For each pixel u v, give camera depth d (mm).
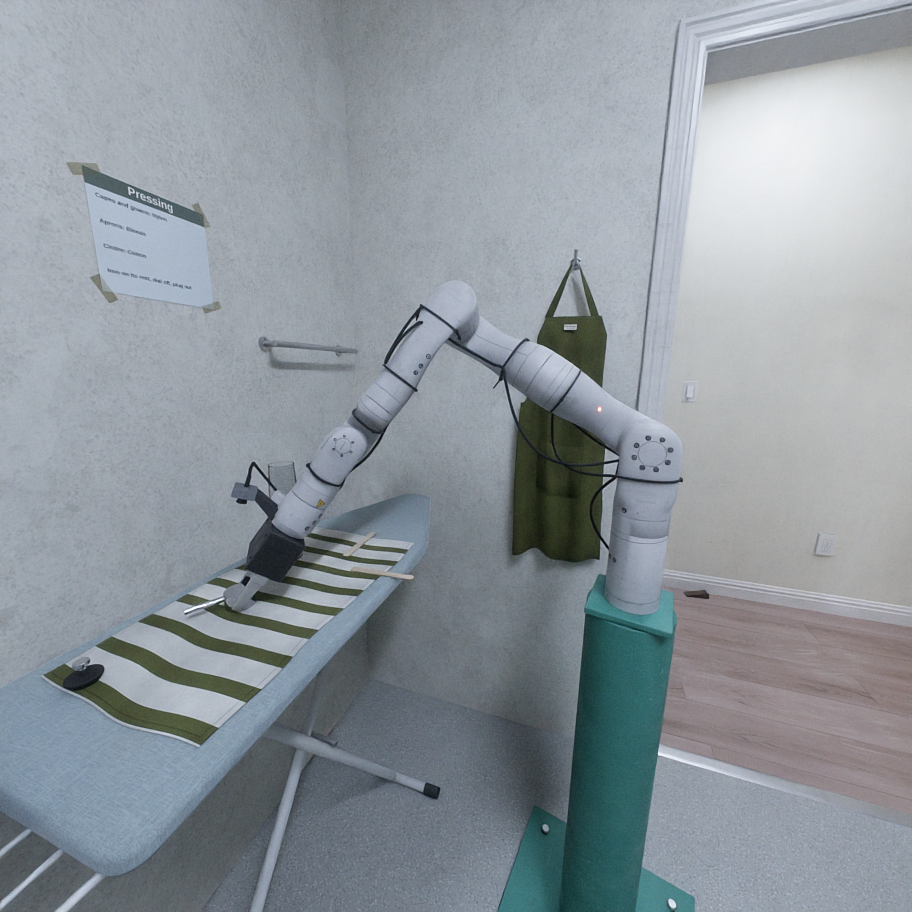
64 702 488
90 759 418
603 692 694
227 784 989
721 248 2000
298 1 1014
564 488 1205
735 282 2009
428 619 1499
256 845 1071
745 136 1887
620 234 1050
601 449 1140
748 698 1575
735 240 1976
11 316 559
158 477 770
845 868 1035
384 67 1166
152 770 407
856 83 1731
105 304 665
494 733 1410
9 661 585
